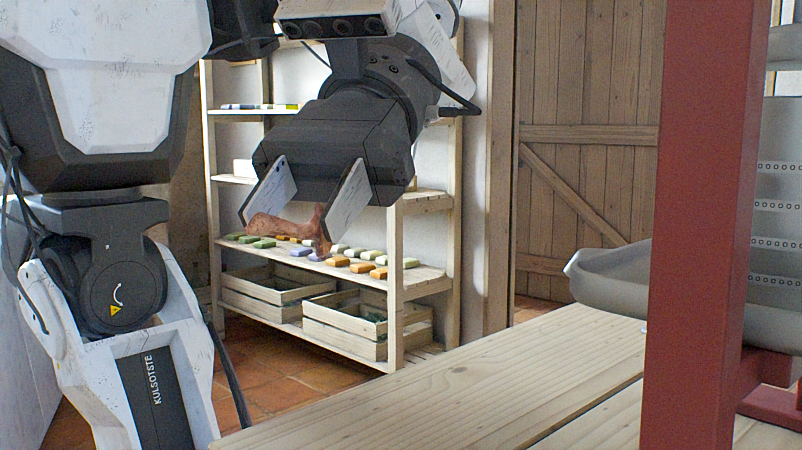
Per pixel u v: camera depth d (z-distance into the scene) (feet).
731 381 0.947
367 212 9.124
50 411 7.405
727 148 0.873
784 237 1.107
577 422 1.706
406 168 1.458
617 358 2.149
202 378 2.586
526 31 12.067
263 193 1.471
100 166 2.449
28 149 2.315
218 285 10.214
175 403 2.645
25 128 2.293
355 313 9.246
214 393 8.386
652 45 10.670
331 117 1.579
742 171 0.877
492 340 2.322
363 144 1.442
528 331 2.417
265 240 9.515
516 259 12.757
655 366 0.983
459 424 1.696
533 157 12.236
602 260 1.406
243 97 11.088
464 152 7.745
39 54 2.191
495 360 2.134
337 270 8.051
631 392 1.889
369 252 8.676
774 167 1.101
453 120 7.576
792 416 1.652
